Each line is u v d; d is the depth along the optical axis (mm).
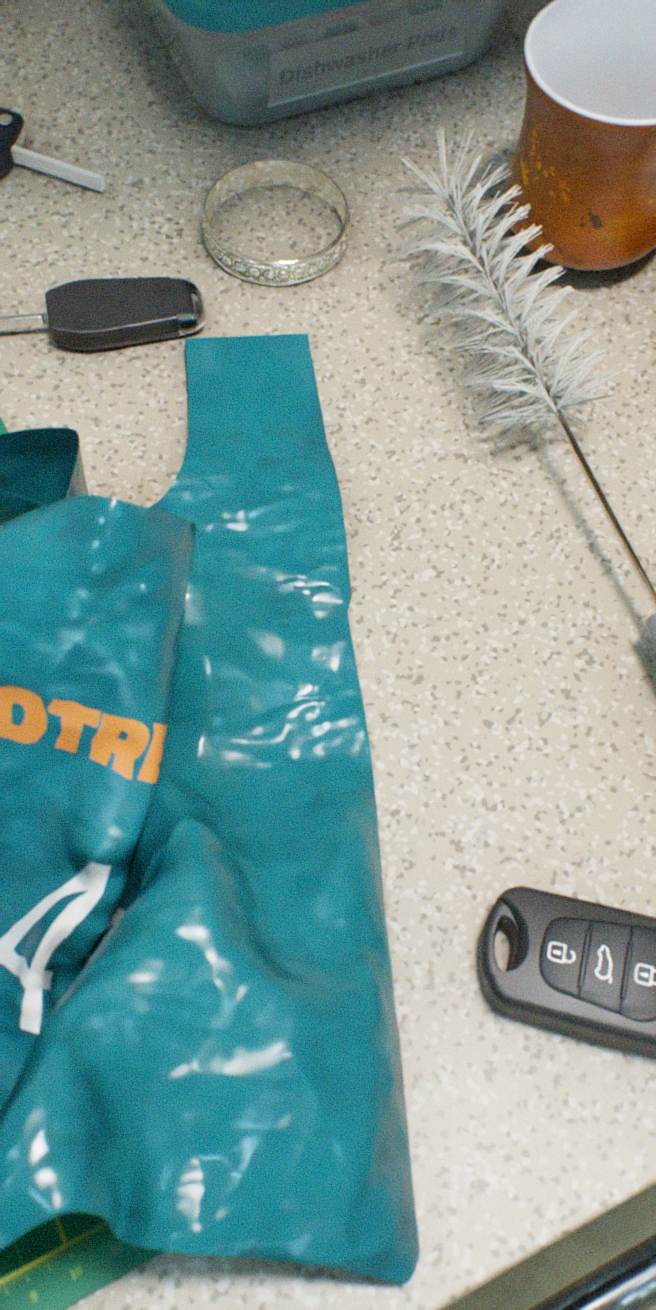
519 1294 1234
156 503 498
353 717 484
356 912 427
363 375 569
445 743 484
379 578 518
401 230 582
